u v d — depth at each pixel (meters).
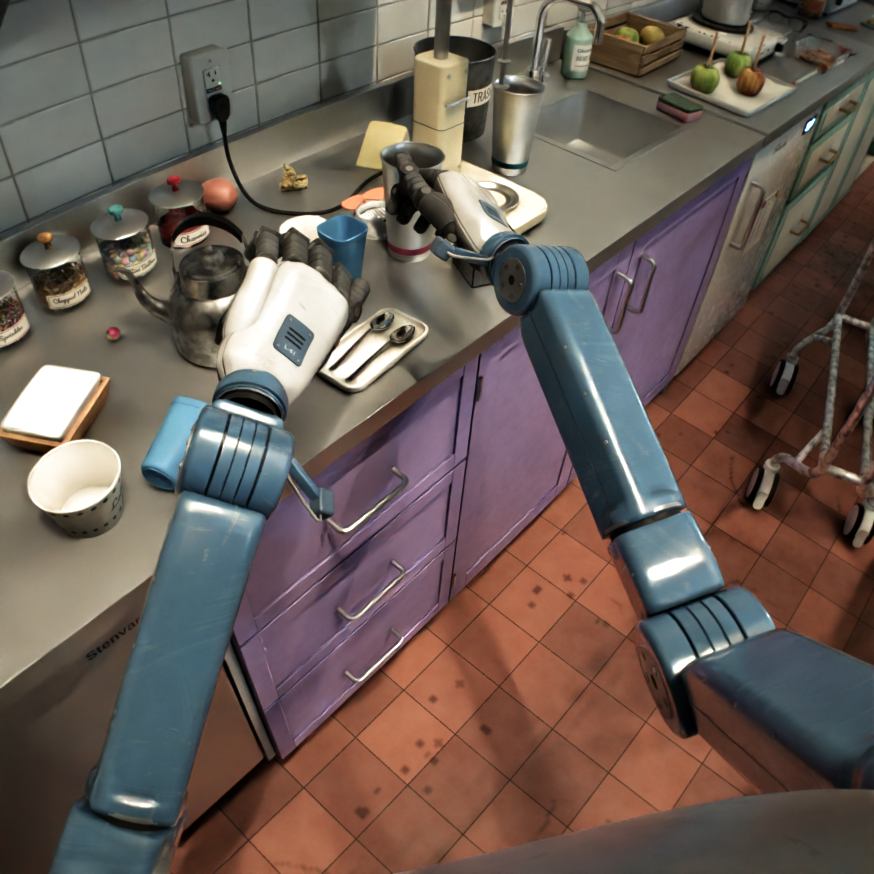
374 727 1.537
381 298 1.094
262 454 0.557
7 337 0.960
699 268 1.819
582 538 1.908
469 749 1.515
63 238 1.015
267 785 1.436
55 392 0.895
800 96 1.837
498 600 1.770
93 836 0.498
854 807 0.116
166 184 1.129
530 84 1.311
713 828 0.116
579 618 1.746
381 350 0.990
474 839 1.386
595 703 1.598
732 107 1.685
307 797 1.425
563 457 1.756
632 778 1.482
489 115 1.577
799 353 2.491
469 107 1.413
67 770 0.852
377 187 1.325
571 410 0.729
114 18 0.988
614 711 1.586
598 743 1.534
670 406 2.267
